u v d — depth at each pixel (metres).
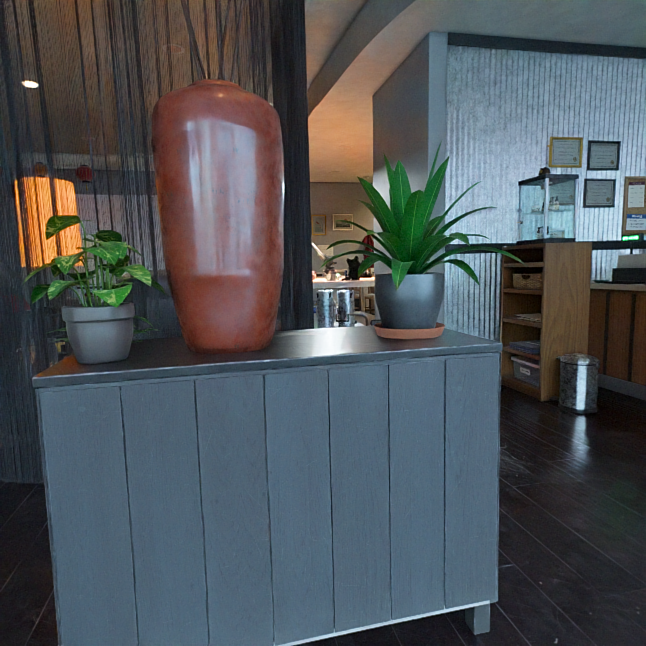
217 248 0.948
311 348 1.051
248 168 0.948
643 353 2.986
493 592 1.128
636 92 3.765
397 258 1.160
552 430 2.497
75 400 0.859
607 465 2.064
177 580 0.943
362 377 0.986
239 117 0.926
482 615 1.148
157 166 0.981
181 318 1.031
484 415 1.067
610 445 2.282
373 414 1.002
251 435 0.944
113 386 0.873
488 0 2.941
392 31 3.277
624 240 3.365
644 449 2.228
